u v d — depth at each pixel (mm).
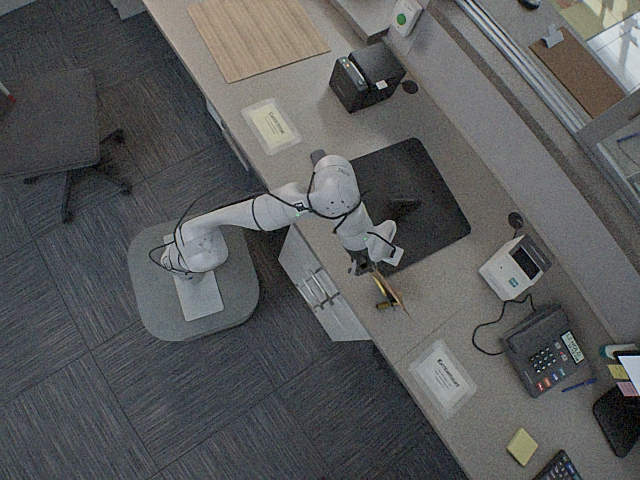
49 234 1637
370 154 1179
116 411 1476
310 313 1740
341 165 616
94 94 1403
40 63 1882
